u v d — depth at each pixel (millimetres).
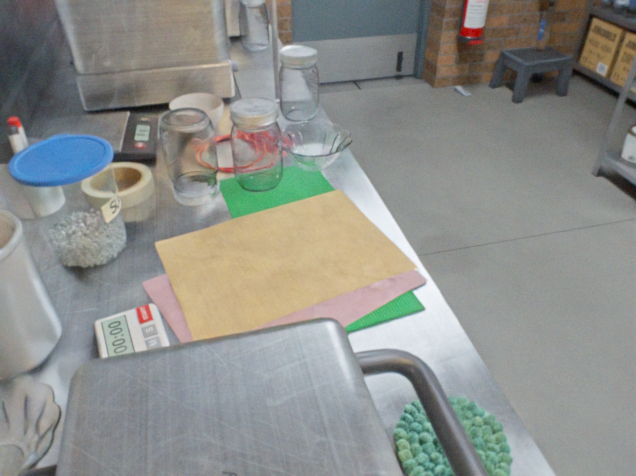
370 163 2697
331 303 614
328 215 756
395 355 436
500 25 3365
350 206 778
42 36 1260
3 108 931
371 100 3354
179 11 974
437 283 1964
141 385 385
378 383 529
